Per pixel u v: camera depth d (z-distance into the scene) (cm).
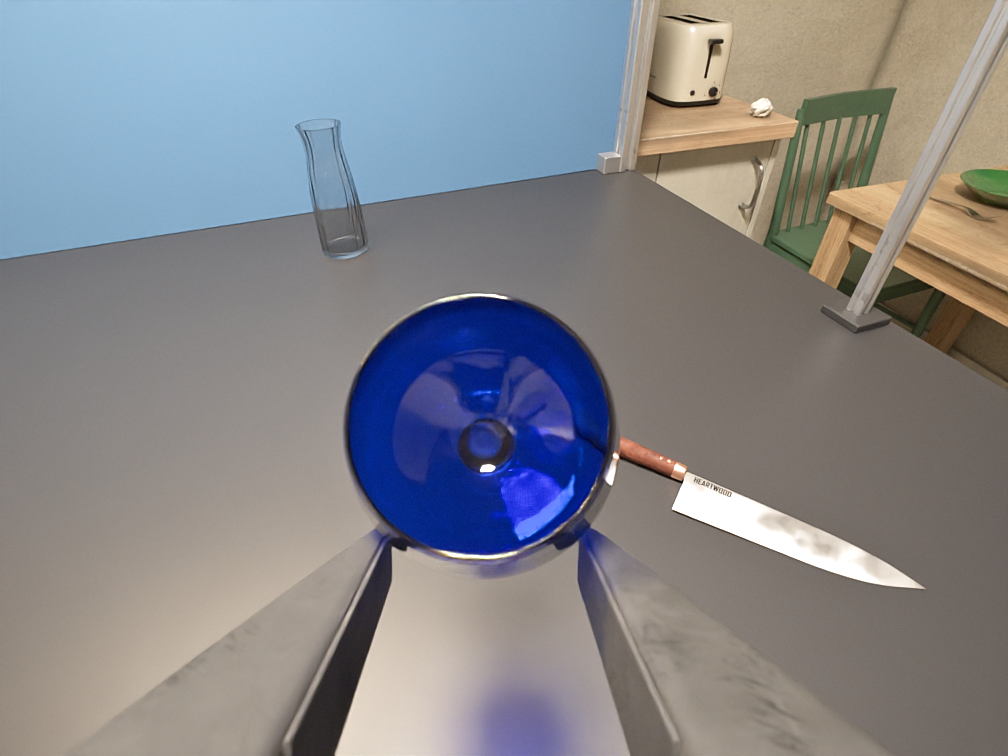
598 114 111.7
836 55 189.8
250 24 83.0
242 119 90.4
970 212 124.2
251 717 8.6
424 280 82.1
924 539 45.6
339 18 86.5
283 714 8.8
